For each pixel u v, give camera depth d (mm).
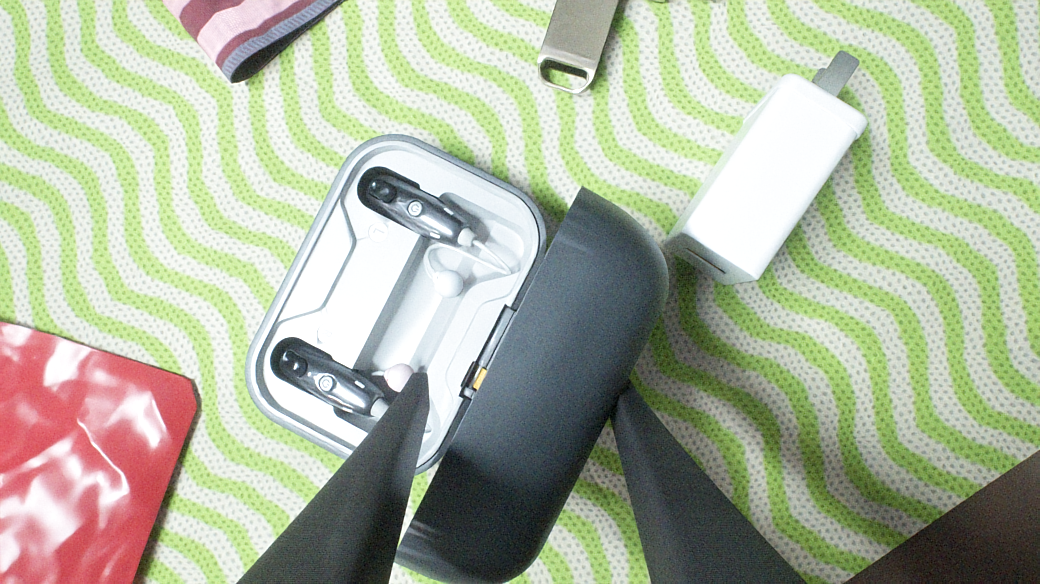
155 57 222
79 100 223
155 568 216
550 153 213
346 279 196
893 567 203
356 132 216
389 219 196
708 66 210
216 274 218
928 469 202
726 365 207
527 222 193
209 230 219
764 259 171
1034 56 204
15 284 222
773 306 206
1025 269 202
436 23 216
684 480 111
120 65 223
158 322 219
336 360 196
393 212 194
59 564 205
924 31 207
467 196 195
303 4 215
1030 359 201
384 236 196
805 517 204
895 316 204
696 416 207
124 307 219
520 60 214
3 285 222
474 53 215
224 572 214
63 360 217
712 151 209
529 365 133
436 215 189
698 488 109
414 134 215
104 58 223
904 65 207
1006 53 205
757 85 209
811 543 203
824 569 203
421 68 216
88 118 223
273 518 214
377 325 197
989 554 201
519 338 133
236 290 217
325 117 216
